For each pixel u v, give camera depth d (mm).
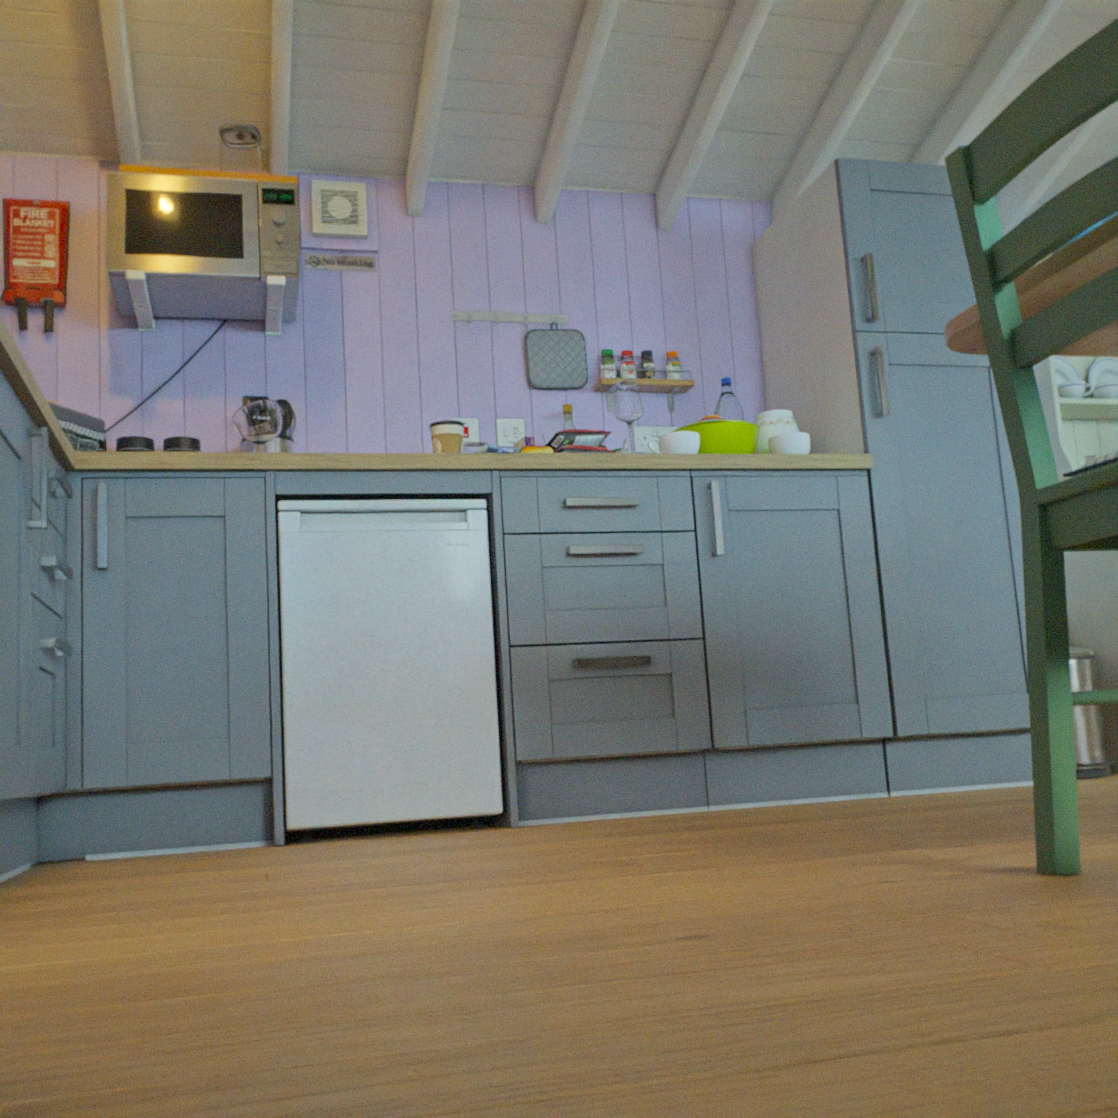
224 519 2765
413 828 3049
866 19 3327
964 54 3490
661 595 3005
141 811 2673
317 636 2768
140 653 2671
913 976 875
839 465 3158
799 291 3582
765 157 3769
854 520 3168
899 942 1015
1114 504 1342
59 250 3307
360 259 3563
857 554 3154
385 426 3503
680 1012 806
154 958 1184
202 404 3379
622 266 3778
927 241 3378
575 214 3766
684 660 2985
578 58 3236
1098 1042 670
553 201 3649
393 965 1057
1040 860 1400
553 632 2911
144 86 3212
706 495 3072
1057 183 4068
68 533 2667
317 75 3254
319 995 944
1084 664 3466
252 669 2720
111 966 1152
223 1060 753
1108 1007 745
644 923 1213
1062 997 779
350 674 2773
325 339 3499
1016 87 3637
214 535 2753
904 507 3220
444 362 3579
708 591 3031
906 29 3378
